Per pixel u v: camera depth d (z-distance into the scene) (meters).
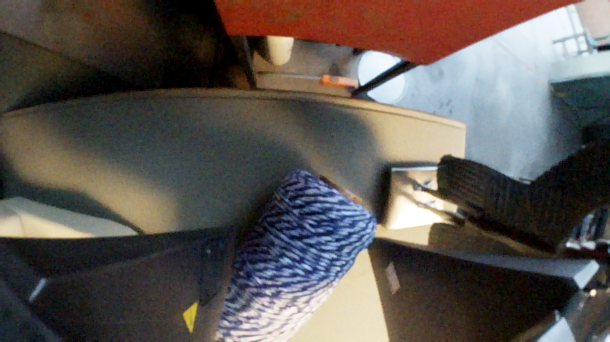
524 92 1.042
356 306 0.148
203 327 0.050
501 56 0.976
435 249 0.058
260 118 0.124
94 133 0.110
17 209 0.073
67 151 0.107
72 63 0.198
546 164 1.183
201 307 0.051
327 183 0.095
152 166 0.119
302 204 0.082
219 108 0.120
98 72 0.271
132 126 0.114
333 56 0.560
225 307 0.086
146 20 0.364
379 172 0.136
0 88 0.074
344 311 0.148
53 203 0.108
